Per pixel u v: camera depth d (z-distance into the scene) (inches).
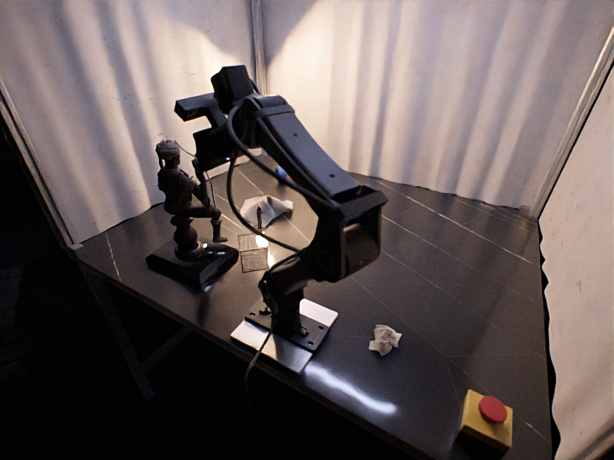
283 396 57.25
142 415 54.17
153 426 52.74
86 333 68.02
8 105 28.88
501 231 42.85
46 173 34.21
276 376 26.87
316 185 15.12
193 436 51.56
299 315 27.78
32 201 112.75
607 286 21.57
